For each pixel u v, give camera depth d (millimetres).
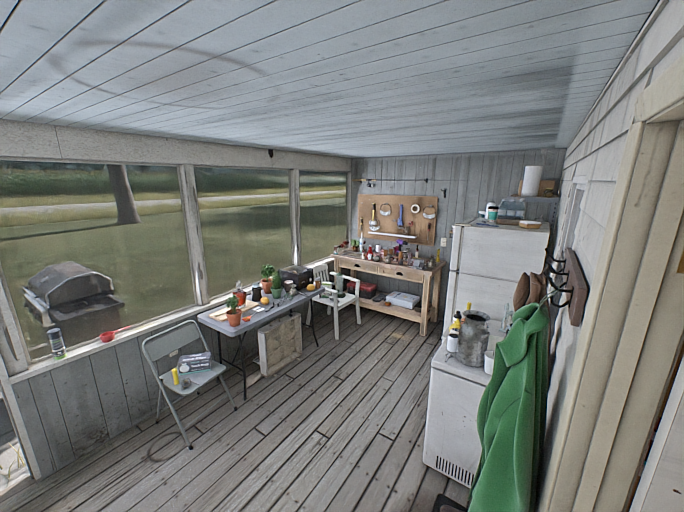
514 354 865
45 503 1798
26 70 882
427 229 3944
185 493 1856
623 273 583
